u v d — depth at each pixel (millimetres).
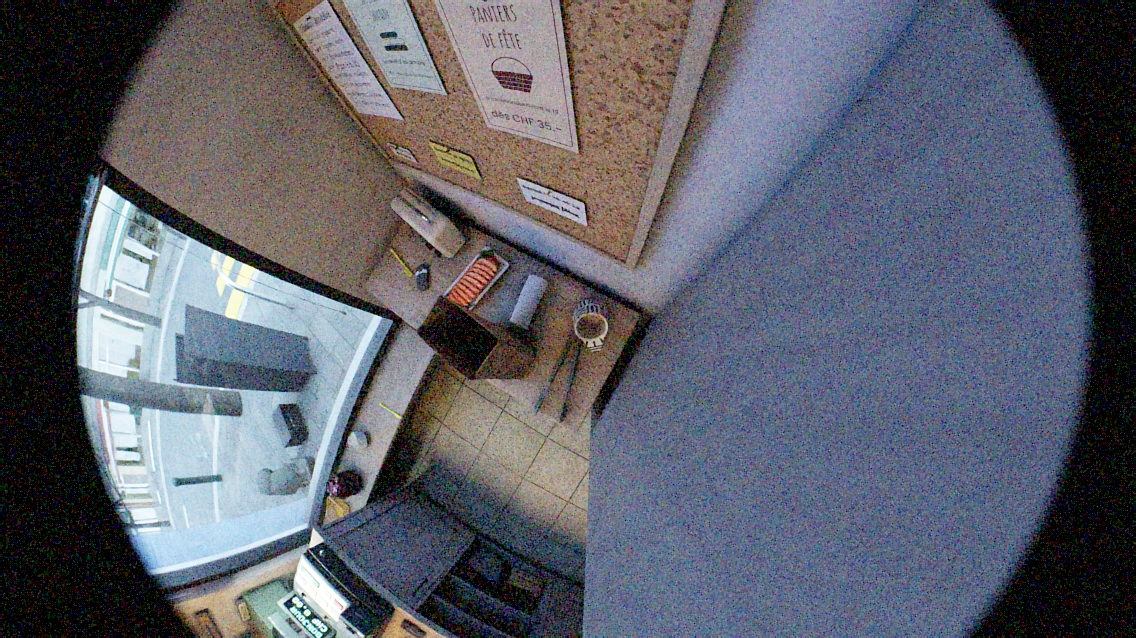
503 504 1475
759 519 70
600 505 257
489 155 434
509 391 774
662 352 422
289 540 719
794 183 183
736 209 294
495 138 378
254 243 418
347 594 462
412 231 902
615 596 109
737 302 214
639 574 109
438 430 1587
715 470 118
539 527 1437
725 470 110
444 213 914
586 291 834
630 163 304
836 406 67
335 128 502
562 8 151
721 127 210
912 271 51
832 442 61
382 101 380
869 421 51
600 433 574
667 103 205
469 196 705
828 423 67
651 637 63
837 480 51
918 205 51
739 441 114
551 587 1148
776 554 53
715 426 146
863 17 55
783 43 110
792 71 125
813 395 82
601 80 212
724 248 373
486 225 876
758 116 178
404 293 849
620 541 158
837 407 67
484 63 236
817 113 141
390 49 240
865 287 74
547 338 806
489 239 882
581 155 333
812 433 72
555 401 765
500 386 777
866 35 64
